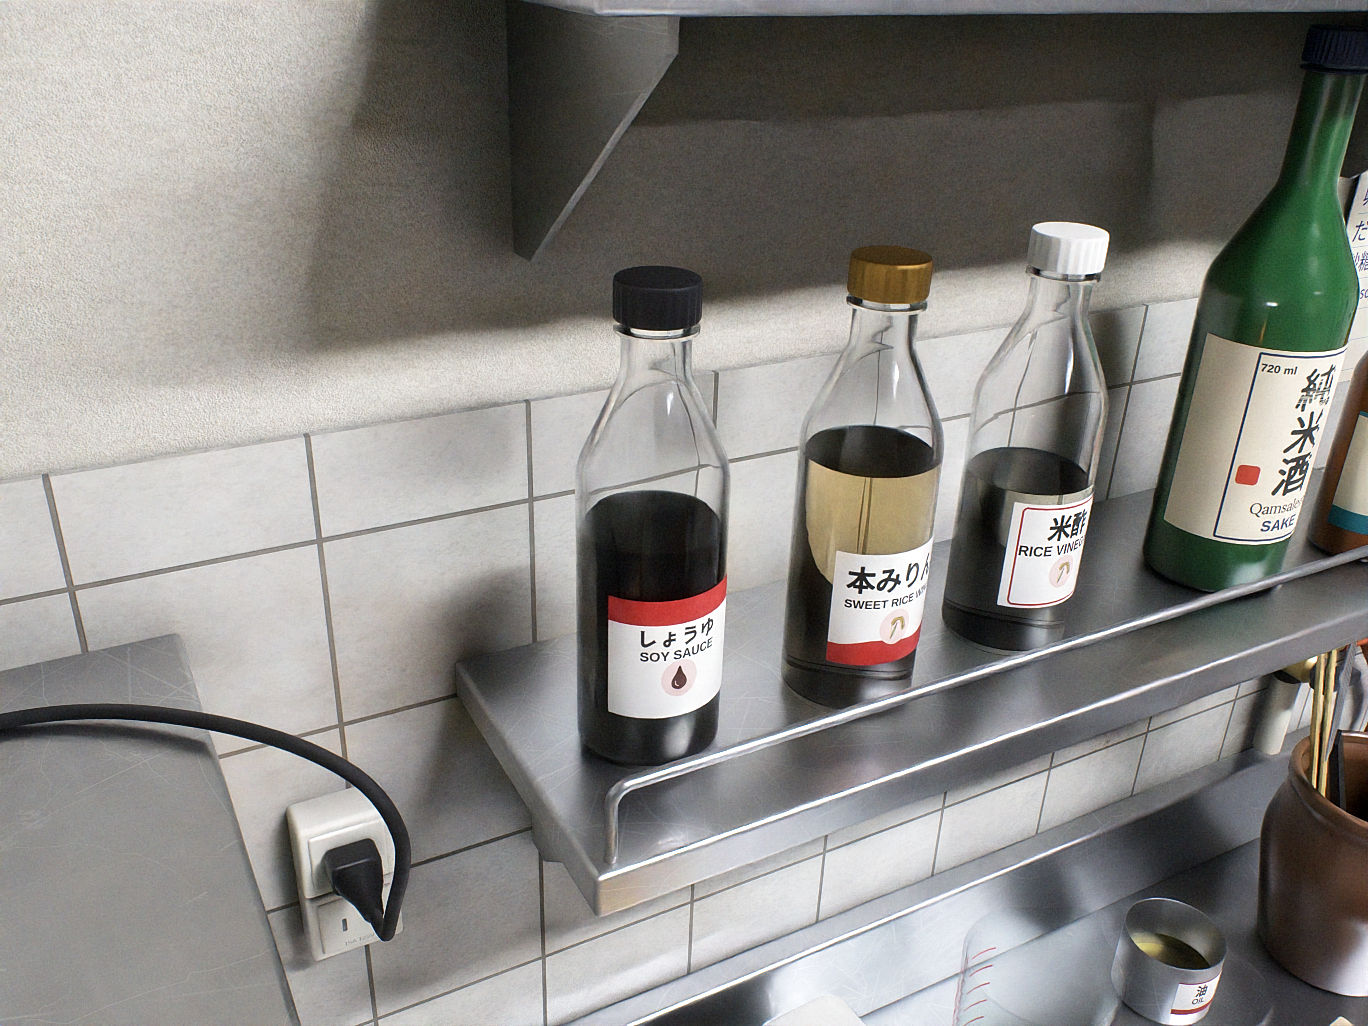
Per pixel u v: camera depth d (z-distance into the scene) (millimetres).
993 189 643
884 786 529
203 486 501
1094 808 943
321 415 517
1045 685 596
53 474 473
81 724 462
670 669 499
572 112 444
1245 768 995
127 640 513
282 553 530
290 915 614
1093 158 668
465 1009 702
